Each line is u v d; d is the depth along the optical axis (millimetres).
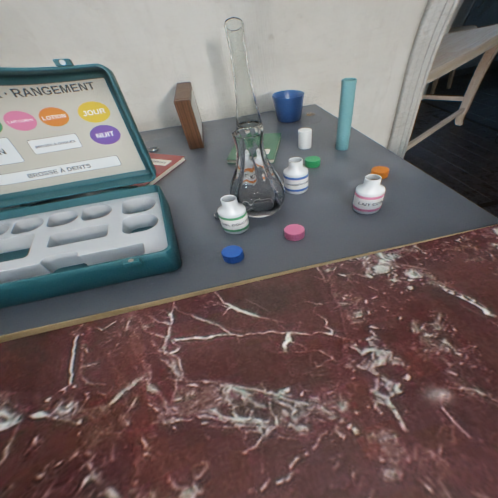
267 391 199
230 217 430
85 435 188
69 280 374
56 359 227
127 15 648
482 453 169
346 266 274
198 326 239
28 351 234
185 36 691
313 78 831
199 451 176
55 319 368
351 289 254
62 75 433
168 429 186
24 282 358
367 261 277
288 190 527
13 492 177
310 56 786
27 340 242
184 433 184
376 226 450
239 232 457
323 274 269
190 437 182
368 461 167
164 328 240
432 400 187
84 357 227
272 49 752
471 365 201
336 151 638
